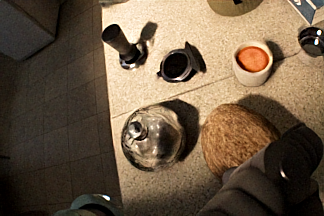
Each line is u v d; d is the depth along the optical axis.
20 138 1.868
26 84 2.094
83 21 2.039
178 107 0.369
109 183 1.371
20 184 1.690
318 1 0.279
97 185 1.398
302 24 0.327
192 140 0.342
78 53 1.896
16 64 2.335
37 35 1.944
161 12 0.455
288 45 0.327
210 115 0.264
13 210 1.636
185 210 0.310
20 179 1.708
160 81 0.399
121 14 0.501
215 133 0.241
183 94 0.374
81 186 1.442
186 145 0.343
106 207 0.487
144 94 0.403
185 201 0.315
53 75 1.942
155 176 0.345
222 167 0.234
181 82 0.382
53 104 1.812
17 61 2.191
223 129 0.234
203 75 0.371
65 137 1.638
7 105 2.141
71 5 2.251
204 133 0.258
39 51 2.193
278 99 0.309
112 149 1.443
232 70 0.353
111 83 0.441
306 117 0.283
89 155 1.498
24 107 1.984
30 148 1.767
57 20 2.188
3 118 2.102
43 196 1.546
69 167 1.533
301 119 0.286
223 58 0.366
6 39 1.855
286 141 0.055
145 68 0.421
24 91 2.070
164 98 0.385
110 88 0.438
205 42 0.390
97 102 1.621
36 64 2.132
